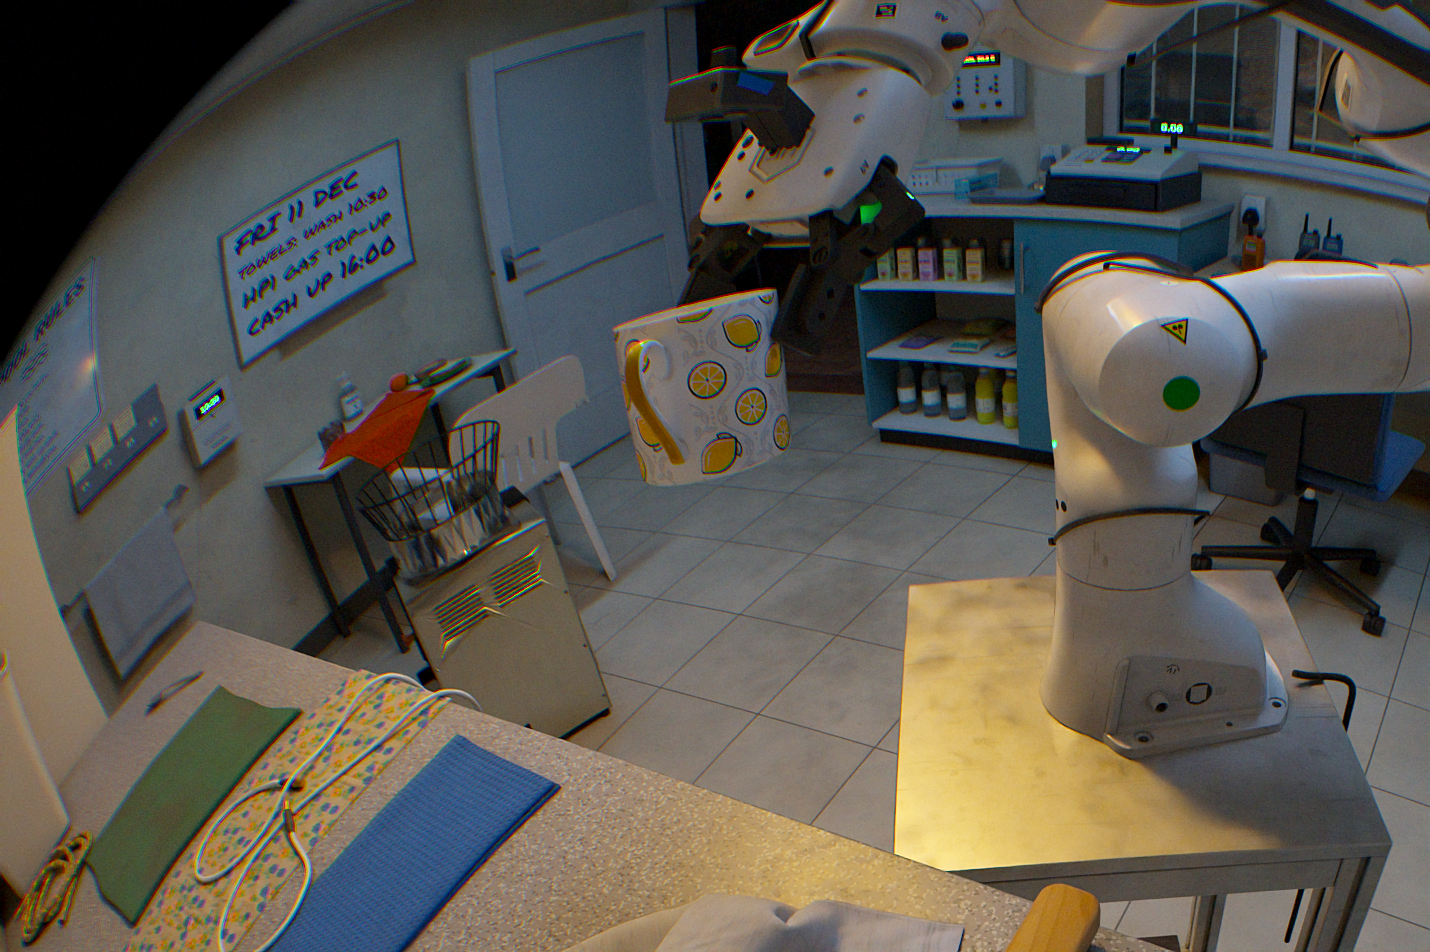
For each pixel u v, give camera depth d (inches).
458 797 24.41
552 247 92.87
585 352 111.21
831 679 84.19
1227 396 20.29
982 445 112.89
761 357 13.78
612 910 22.02
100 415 38.52
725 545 101.02
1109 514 25.29
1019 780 30.36
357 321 73.97
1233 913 68.11
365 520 93.81
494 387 104.24
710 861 22.97
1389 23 11.32
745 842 23.35
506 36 58.60
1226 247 92.85
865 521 102.95
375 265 70.40
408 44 43.47
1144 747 30.86
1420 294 21.02
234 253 45.22
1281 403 69.56
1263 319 20.38
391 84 47.87
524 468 78.55
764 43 11.89
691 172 106.37
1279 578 88.38
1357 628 90.32
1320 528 103.08
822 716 80.98
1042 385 100.07
